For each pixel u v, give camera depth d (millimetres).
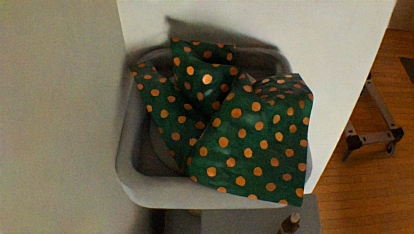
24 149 321
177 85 640
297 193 502
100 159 590
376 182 1920
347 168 1994
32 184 335
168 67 752
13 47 292
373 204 1824
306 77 842
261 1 670
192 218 1056
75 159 471
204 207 560
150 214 1069
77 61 475
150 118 668
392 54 2749
